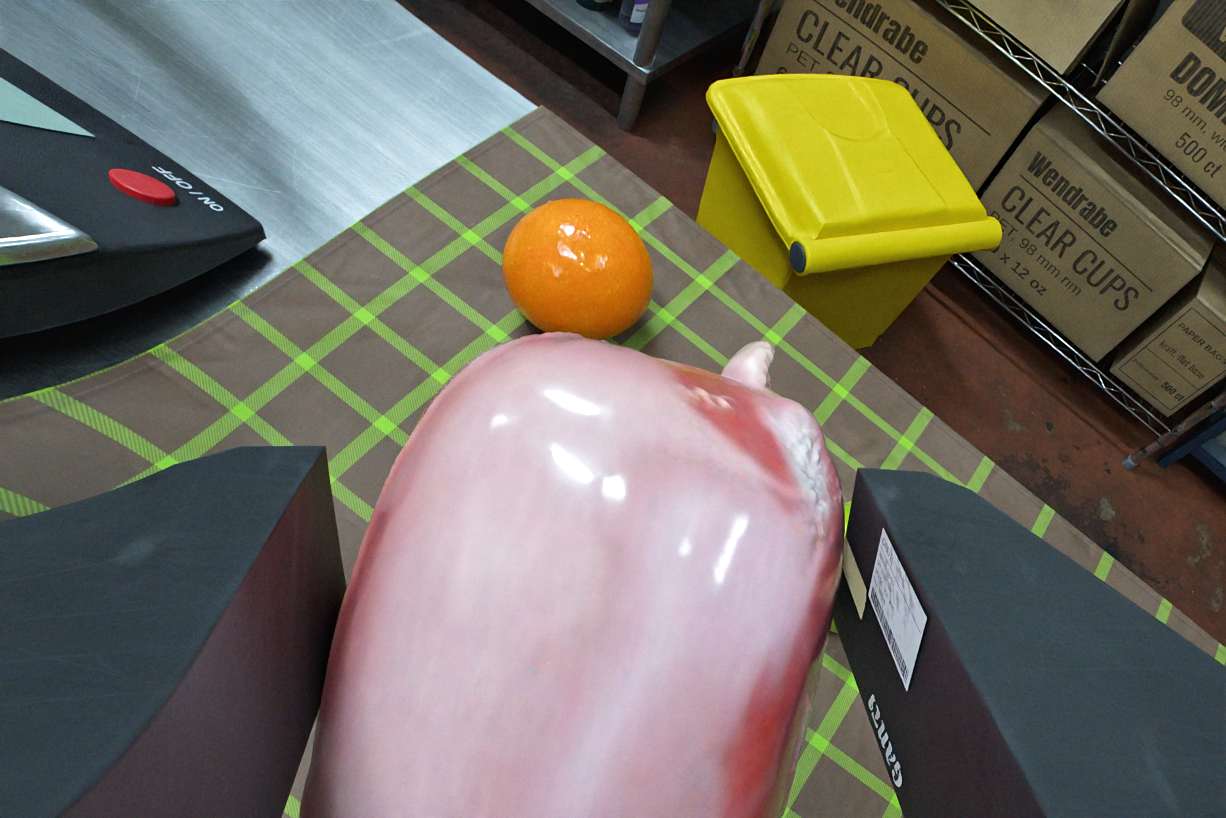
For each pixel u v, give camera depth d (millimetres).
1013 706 74
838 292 1435
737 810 96
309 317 419
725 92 1280
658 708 89
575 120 1647
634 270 439
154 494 79
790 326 553
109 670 59
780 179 1241
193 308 396
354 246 444
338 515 391
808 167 1247
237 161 435
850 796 446
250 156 439
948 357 1832
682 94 1800
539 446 85
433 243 466
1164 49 1285
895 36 1476
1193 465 2047
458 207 482
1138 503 1910
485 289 469
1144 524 1892
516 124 522
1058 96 1406
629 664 88
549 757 86
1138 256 1570
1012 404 1861
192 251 381
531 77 1643
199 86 443
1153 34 1275
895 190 1302
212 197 401
